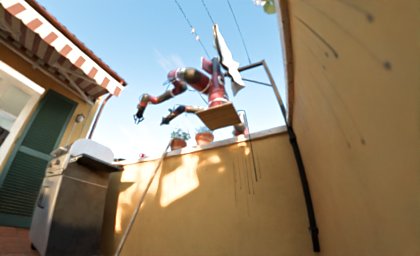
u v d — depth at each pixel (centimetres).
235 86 105.8
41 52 156.4
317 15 21.7
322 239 50.2
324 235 47.3
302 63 40.4
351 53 17.0
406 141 10.6
